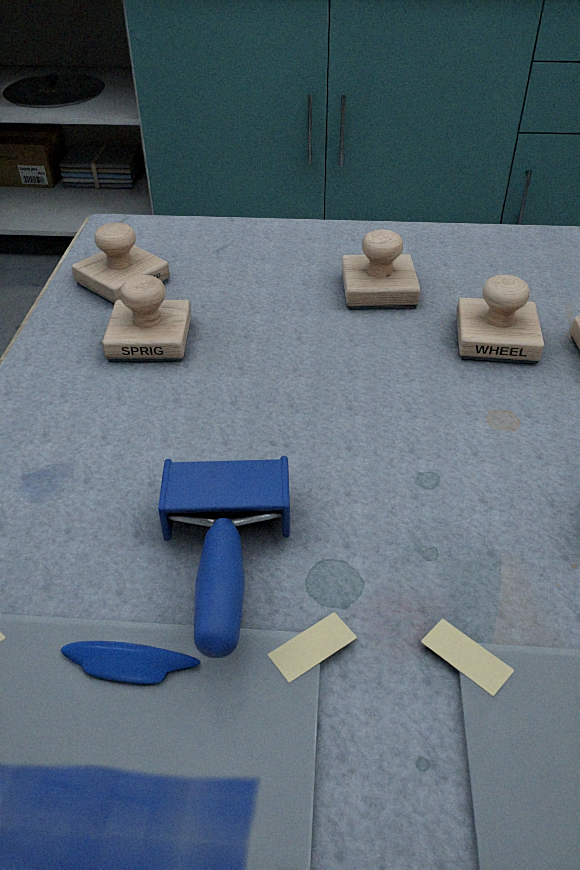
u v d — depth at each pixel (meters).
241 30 2.017
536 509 0.528
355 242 0.823
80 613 0.467
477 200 2.283
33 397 0.627
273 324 0.705
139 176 2.797
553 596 0.473
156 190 2.341
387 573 0.488
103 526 0.520
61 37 2.592
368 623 0.459
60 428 0.597
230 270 0.780
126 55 2.615
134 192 2.704
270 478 0.495
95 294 0.748
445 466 0.561
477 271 0.774
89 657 0.429
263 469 0.502
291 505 0.533
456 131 2.151
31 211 2.597
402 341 0.682
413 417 0.603
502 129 2.137
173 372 0.651
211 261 0.795
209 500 0.481
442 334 0.690
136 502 0.537
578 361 0.657
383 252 0.696
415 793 0.384
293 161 2.246
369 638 0.452
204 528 0.518
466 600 0.471
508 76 2.042
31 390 0.634
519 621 0.459
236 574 0.425
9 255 2.605
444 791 0.384
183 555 0.500
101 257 0.756
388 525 0.518
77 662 0.431
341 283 0.759
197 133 2.212
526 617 0.462
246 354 0.669
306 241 0.826
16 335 0.716
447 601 0.471
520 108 2.095
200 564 0.436
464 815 0.375
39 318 0.716
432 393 0.626
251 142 2.217
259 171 2.275
